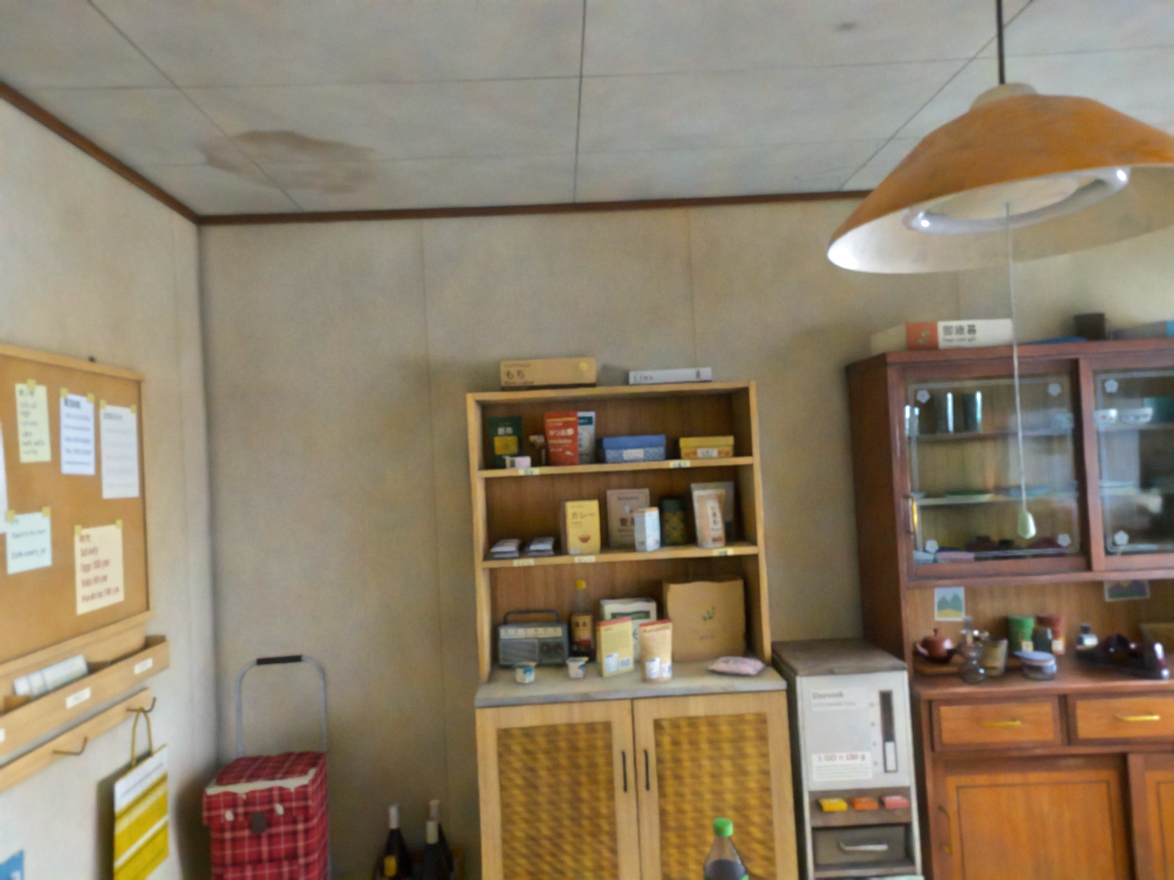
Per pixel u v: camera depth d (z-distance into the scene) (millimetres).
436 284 2764
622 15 1629
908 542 2485
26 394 1808
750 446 2538
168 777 2378
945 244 1206
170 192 2503
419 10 1578
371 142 2186
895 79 1981
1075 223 1131
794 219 2805
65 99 1889
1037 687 2356
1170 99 2217
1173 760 2385
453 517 2750
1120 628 2800
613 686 2364
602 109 2050
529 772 2319
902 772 2344
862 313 2806
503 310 2769
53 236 1961
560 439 2556
